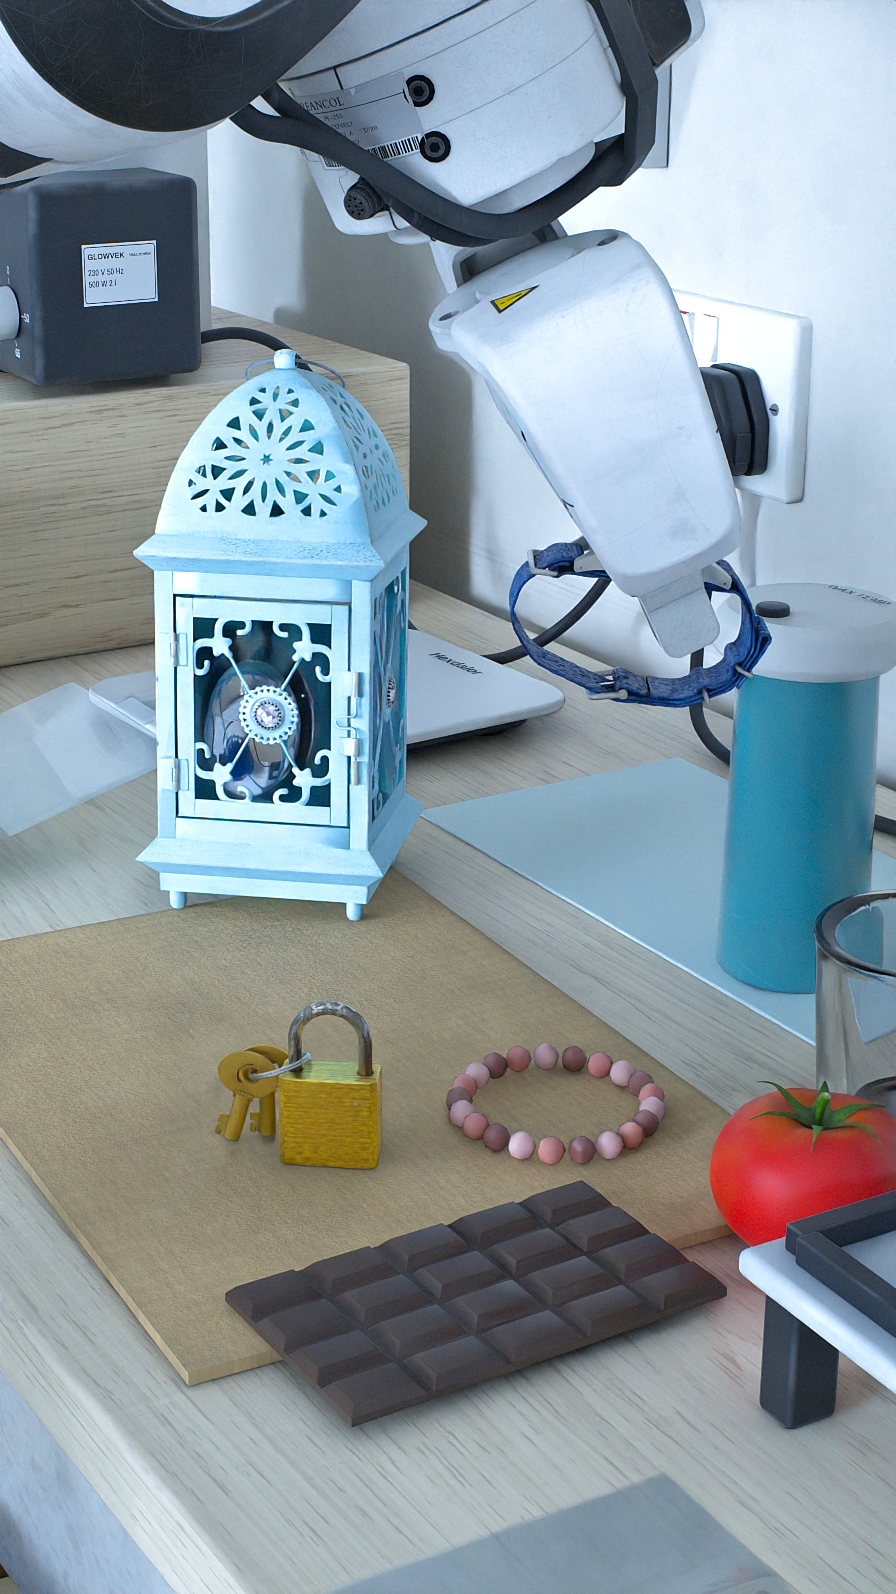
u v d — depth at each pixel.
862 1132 0.685
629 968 0.899
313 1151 0.744
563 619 1.223
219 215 1.593
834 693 0.838
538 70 0.637
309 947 0.903
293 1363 0.641
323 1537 0.583
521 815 1.045
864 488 1.097
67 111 0.574
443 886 0.973
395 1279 0.674
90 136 0.586
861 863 0.867
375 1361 0.640
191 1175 0.740
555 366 0.616
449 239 0.653
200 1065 0.811
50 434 1.223
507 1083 0.800
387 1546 0.580
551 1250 0.690
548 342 0.619
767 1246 0.623
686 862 0.995
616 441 0.619
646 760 1.119
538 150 0.642
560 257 0.693
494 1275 0.679
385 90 0.632
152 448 1.254
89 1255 0.705
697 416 0.619
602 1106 0.785
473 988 0.870
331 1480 0.605
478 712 1.126
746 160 1.127
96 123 0.577
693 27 0.707
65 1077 0.802
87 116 0.574
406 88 0.631
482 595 1.394
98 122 0.576
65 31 0.555
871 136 1.053
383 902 0.945
